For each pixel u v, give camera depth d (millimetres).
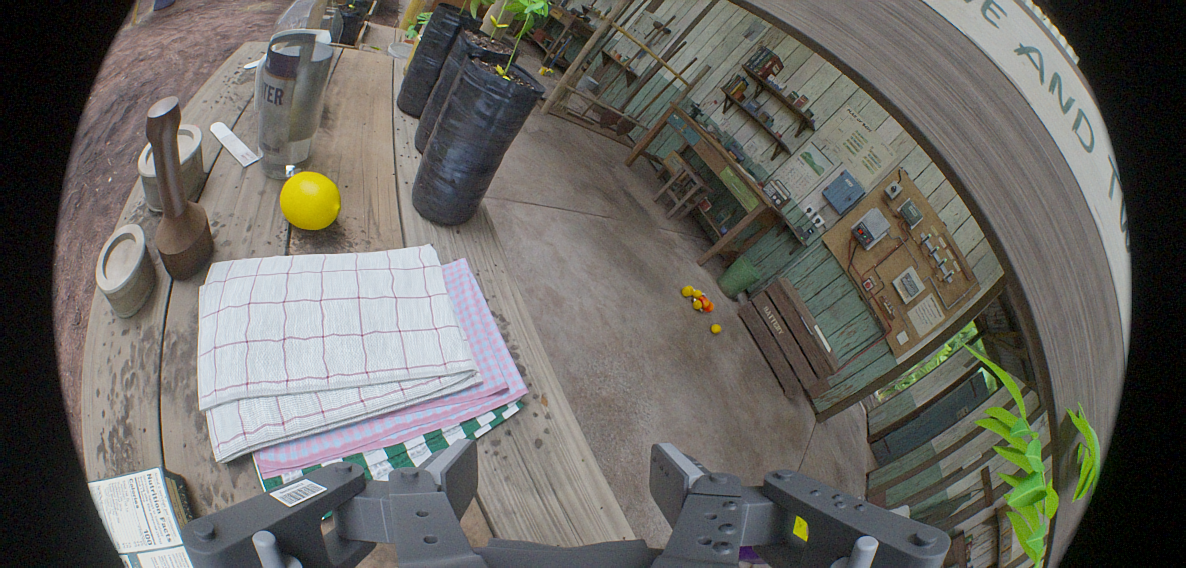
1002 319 2145
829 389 2297
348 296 208
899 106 113
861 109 1917
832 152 2184
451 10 374
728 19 2646
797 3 142
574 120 2952
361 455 169
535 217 1594
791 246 2541
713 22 2771
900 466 2139
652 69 3419
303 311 177
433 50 370
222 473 94
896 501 1728
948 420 2396
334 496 50
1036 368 772
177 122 65
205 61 584
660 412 1296
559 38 3742
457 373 236
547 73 3635
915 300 1738
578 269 1549
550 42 4152
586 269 1588
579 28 3701
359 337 199
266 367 140
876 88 122
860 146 1989
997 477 892
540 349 340
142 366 66
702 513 52
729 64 2743
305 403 151
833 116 2117
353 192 297
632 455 1078
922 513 1401
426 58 376
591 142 2861
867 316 2075
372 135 363
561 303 1339
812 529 50
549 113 2710
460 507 86
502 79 242
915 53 94
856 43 122
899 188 1729
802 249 2471
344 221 272
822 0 128
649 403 1291
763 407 1867
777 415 1929
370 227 290
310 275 197
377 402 186
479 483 220
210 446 96
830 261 2298
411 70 389
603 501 270
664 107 3360
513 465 246
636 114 3641
